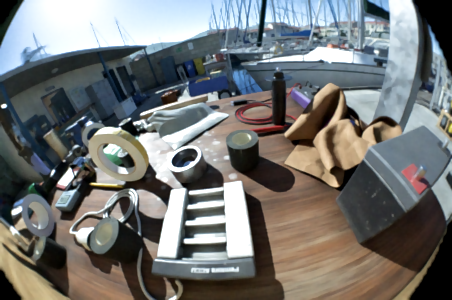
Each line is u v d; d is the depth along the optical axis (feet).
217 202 0.553
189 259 0.390
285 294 0.274
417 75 0.367
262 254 0.399
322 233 0.384
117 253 0.373
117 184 0.818
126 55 20.674
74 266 0.394
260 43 11.628
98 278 0.365
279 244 0.409
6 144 4.822
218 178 0.725
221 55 10.681
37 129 6.935
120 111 13.130
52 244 0.391
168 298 0.321
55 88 9.106
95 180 0.957
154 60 23.034
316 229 0.404
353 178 0.348
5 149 5.200
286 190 0.572
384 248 0.228
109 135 0.620
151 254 0.463
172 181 0.779
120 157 0.827
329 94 0.615
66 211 0.706
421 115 3.393
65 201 0.699
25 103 5.881
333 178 0.529
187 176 0.703
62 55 6.635
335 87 0.596
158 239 0.516
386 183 0.215
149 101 16.532
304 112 0.722
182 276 0.319
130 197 0.721
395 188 0.183
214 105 1.552
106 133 0.608
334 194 0.479
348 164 0.477
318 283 0.263
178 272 0.329
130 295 0.323
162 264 0.353
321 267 0.299
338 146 0.534
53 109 11.330
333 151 0.537
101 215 0.660
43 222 0.555
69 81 10.845
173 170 0.693
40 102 7.504
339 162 0.509
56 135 1.342
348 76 9.244
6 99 2.781
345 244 0.319
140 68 23.745
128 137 0.666
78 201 0.779
